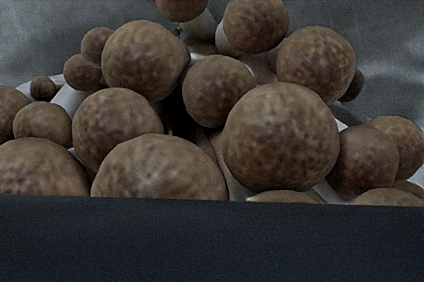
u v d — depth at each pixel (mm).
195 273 61
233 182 158
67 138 166
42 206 68
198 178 132
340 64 152
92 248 63
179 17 171
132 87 150
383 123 164
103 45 158
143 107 146
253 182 139
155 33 149
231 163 140
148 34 149
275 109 134
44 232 64
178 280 61
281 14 157
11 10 222
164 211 68
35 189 141
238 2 157
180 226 65
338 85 153
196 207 69
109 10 216
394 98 213
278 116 133
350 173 148
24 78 231
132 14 216
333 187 153
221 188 135
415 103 212
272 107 134
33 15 221
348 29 206
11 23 224
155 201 71
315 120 134
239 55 186
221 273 61
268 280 61
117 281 60
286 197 130
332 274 61
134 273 61
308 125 134
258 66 184
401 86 211
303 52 151
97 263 61
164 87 152
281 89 136
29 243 63
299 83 153
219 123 152
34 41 225
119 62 149
